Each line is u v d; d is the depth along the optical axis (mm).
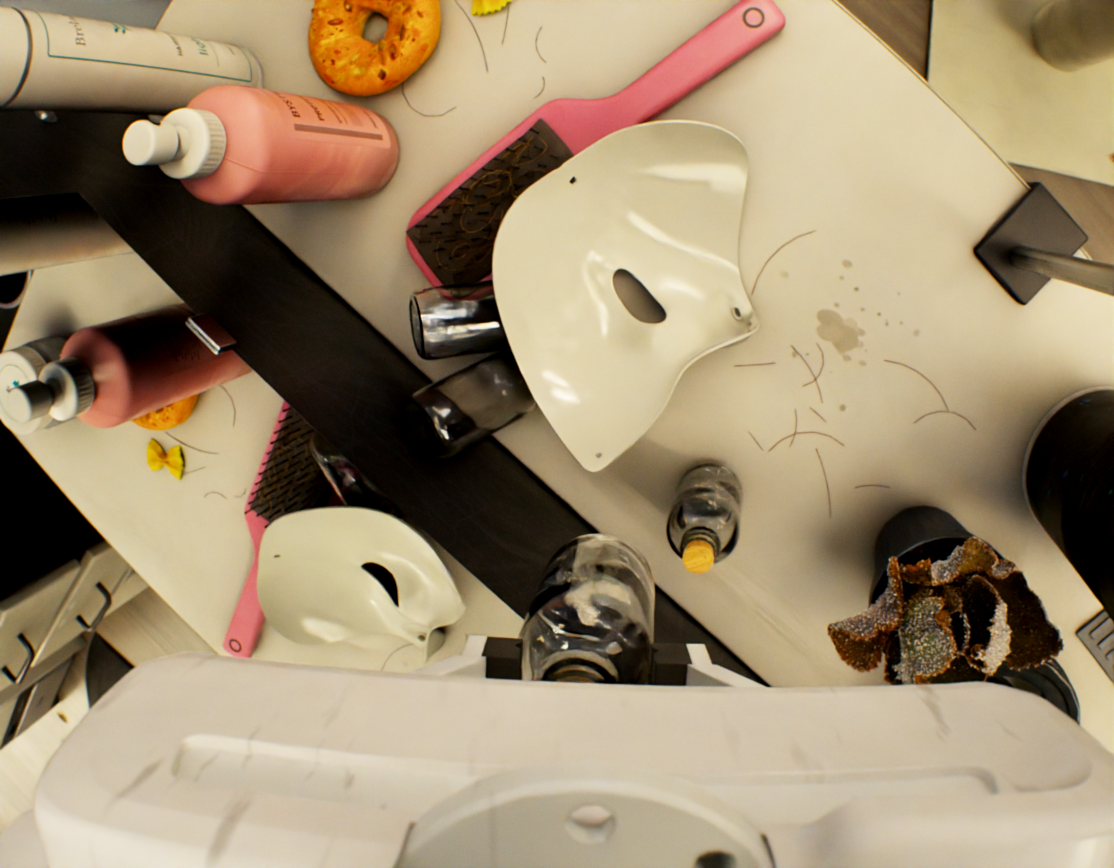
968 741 135
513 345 426
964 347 420
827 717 148
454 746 136
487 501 447
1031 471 414
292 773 127
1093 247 1097
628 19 412
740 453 471
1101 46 828
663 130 392
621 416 427
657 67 403
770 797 125
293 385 398
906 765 128
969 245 403
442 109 452
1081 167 1054
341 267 498
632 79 422
